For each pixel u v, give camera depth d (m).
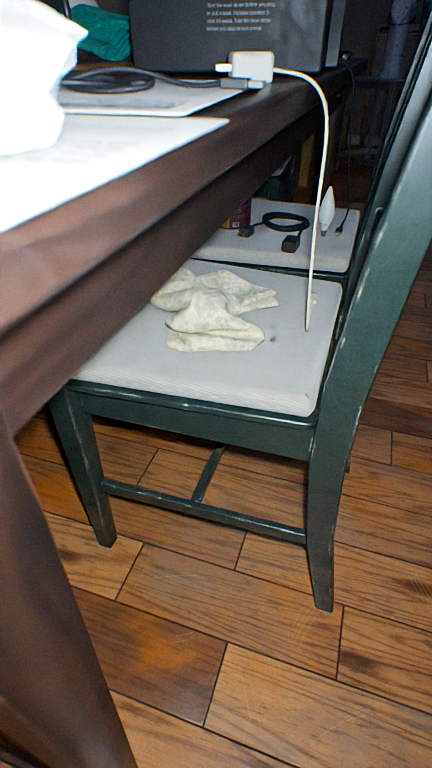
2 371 0.202
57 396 0.622
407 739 0.637
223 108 0.294
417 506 0.958
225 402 0.553
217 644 0.738
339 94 1.207
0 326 0.121
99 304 0.270
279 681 0.695
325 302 0.713
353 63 0.991
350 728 0.647
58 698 0.305
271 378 0.551
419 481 1.012
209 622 0.767
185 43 0.572
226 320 0.585
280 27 0.539
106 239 0.162
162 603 0.793
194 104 0.267
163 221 0.333
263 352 0.598
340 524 0.922
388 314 0.411
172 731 0.645
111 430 1.150
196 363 0.577
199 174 0.236
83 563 0.855
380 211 0.659
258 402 0.536
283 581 0.825
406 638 0.745
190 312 0.581
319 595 0.756
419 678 0.698
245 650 0.731
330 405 0.498
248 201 0.968
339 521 0.928
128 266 0.295
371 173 3.430
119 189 0.164
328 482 0.577
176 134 0.204
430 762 0.616
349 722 0.653
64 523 0.926
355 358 0.451
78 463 0.715
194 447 1.100
